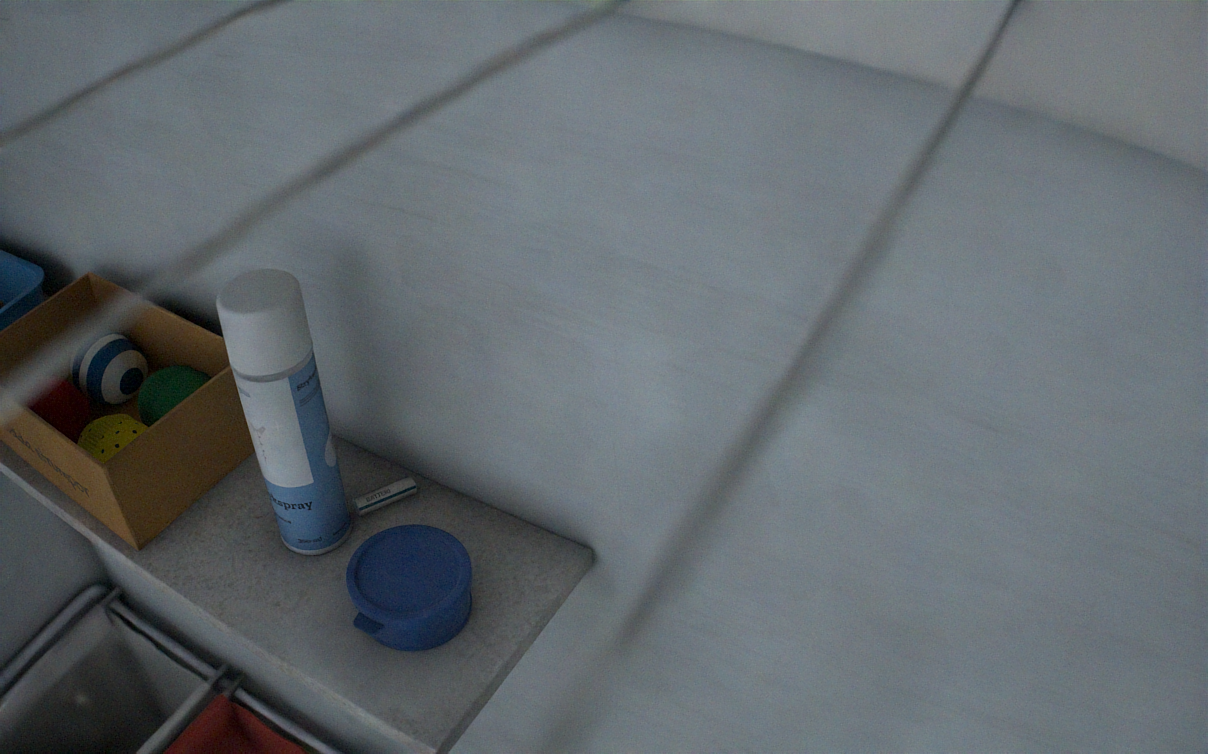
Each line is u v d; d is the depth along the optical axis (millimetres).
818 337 140
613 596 737
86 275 831
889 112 421
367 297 678
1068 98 306
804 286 499
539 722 925
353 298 687
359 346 715
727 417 577
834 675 666
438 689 615
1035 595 535
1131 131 301
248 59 601
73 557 1359
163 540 703
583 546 716
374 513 735
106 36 662
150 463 677
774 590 644
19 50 738
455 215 591
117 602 1396
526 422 669
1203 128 284
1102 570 500
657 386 590
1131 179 378
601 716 858
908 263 461
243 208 693
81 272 892
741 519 621
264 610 658
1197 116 283
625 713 834
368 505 726
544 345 618
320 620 654
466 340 652
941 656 603
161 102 673
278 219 679
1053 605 532
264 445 631
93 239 842
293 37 570
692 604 696
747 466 121
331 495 678
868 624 619
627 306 566
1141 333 415
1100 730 568
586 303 580
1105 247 402
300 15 556
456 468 741
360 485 757
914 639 606
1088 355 436
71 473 690
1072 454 471
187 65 634
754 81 446
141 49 650
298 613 657
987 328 458
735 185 485
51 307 804
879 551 578
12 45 740
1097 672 543
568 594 698
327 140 608
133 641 1401
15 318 845
